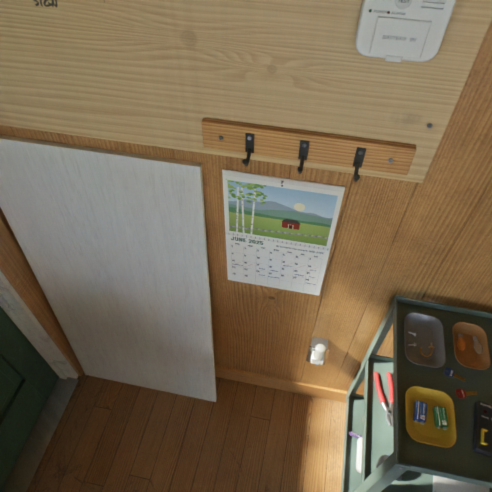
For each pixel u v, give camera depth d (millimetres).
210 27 733
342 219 1041
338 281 1232
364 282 1211
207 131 880
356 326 1395
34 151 1053
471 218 958
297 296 1333
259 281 1299
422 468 911
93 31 782
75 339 1711
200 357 1609
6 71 888
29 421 1744
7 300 1432
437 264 1094
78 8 755
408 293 1209
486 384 1048
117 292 1414
